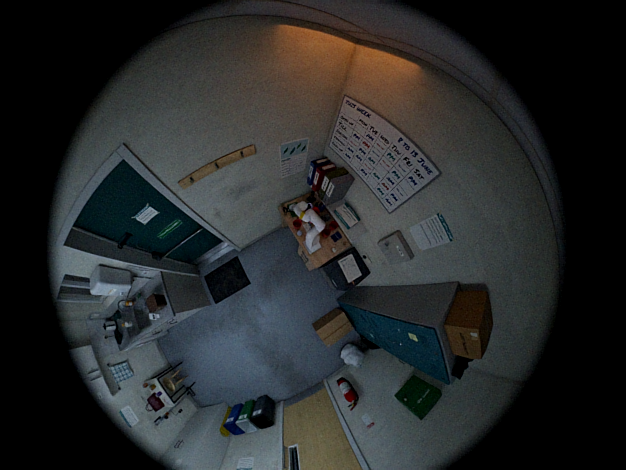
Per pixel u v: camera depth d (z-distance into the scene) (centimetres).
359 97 52.5
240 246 203.8
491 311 28.7
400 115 42.9
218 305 183.8
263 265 215.1
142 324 81.7
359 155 85.7
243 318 185.5
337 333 167.9
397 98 36.8
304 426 83.9
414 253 86.9
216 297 186.4
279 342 183.0
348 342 196.4
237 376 150.2
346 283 149.7
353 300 166.0
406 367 105.7
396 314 82.1
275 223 210.5
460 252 50.2
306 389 160.0
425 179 53.6
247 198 120.5
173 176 51.6
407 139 48.9
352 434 54.6
